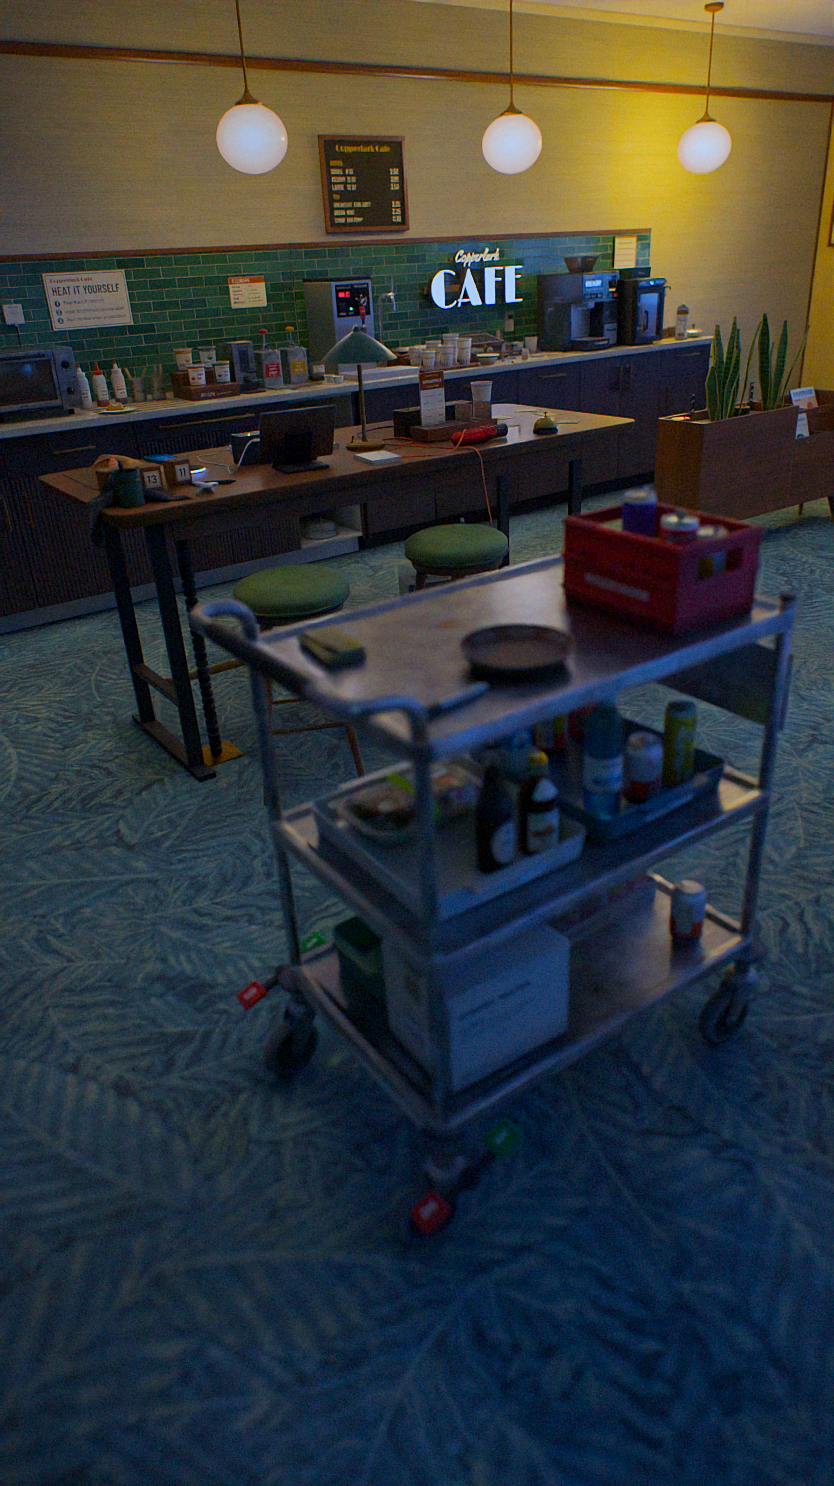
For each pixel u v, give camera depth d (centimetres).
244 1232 163.9
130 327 483.9
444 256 572.1
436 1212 145.7
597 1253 157.2
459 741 122.9
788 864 252.3
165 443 455.6
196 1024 209.7
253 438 309.9
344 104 508.6
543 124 581.4
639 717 335.5
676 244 674.9
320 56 493.2
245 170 451.2
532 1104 185.4
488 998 152.2
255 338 522.8
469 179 565.4
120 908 249.6
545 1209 164.9
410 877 154.9
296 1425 136.2
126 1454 134.0
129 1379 143.0
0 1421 138.7
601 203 625.9
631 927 193.5
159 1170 176.1
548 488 604.5
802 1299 148.8
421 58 524.1
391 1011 166.8
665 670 142.4
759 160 693.1
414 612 167.9
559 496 622.3
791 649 384.1
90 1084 195.7
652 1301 149.6
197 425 461.4
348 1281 155.1
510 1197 167.4
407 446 329.1
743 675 171.7
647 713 338.1
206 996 217.7
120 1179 174.8
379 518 539.3
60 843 279.9
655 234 660.8
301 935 235.8
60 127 438.2
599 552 160.5
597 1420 134.8
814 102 705.0
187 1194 171.2
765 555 500.3
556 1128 180.1
